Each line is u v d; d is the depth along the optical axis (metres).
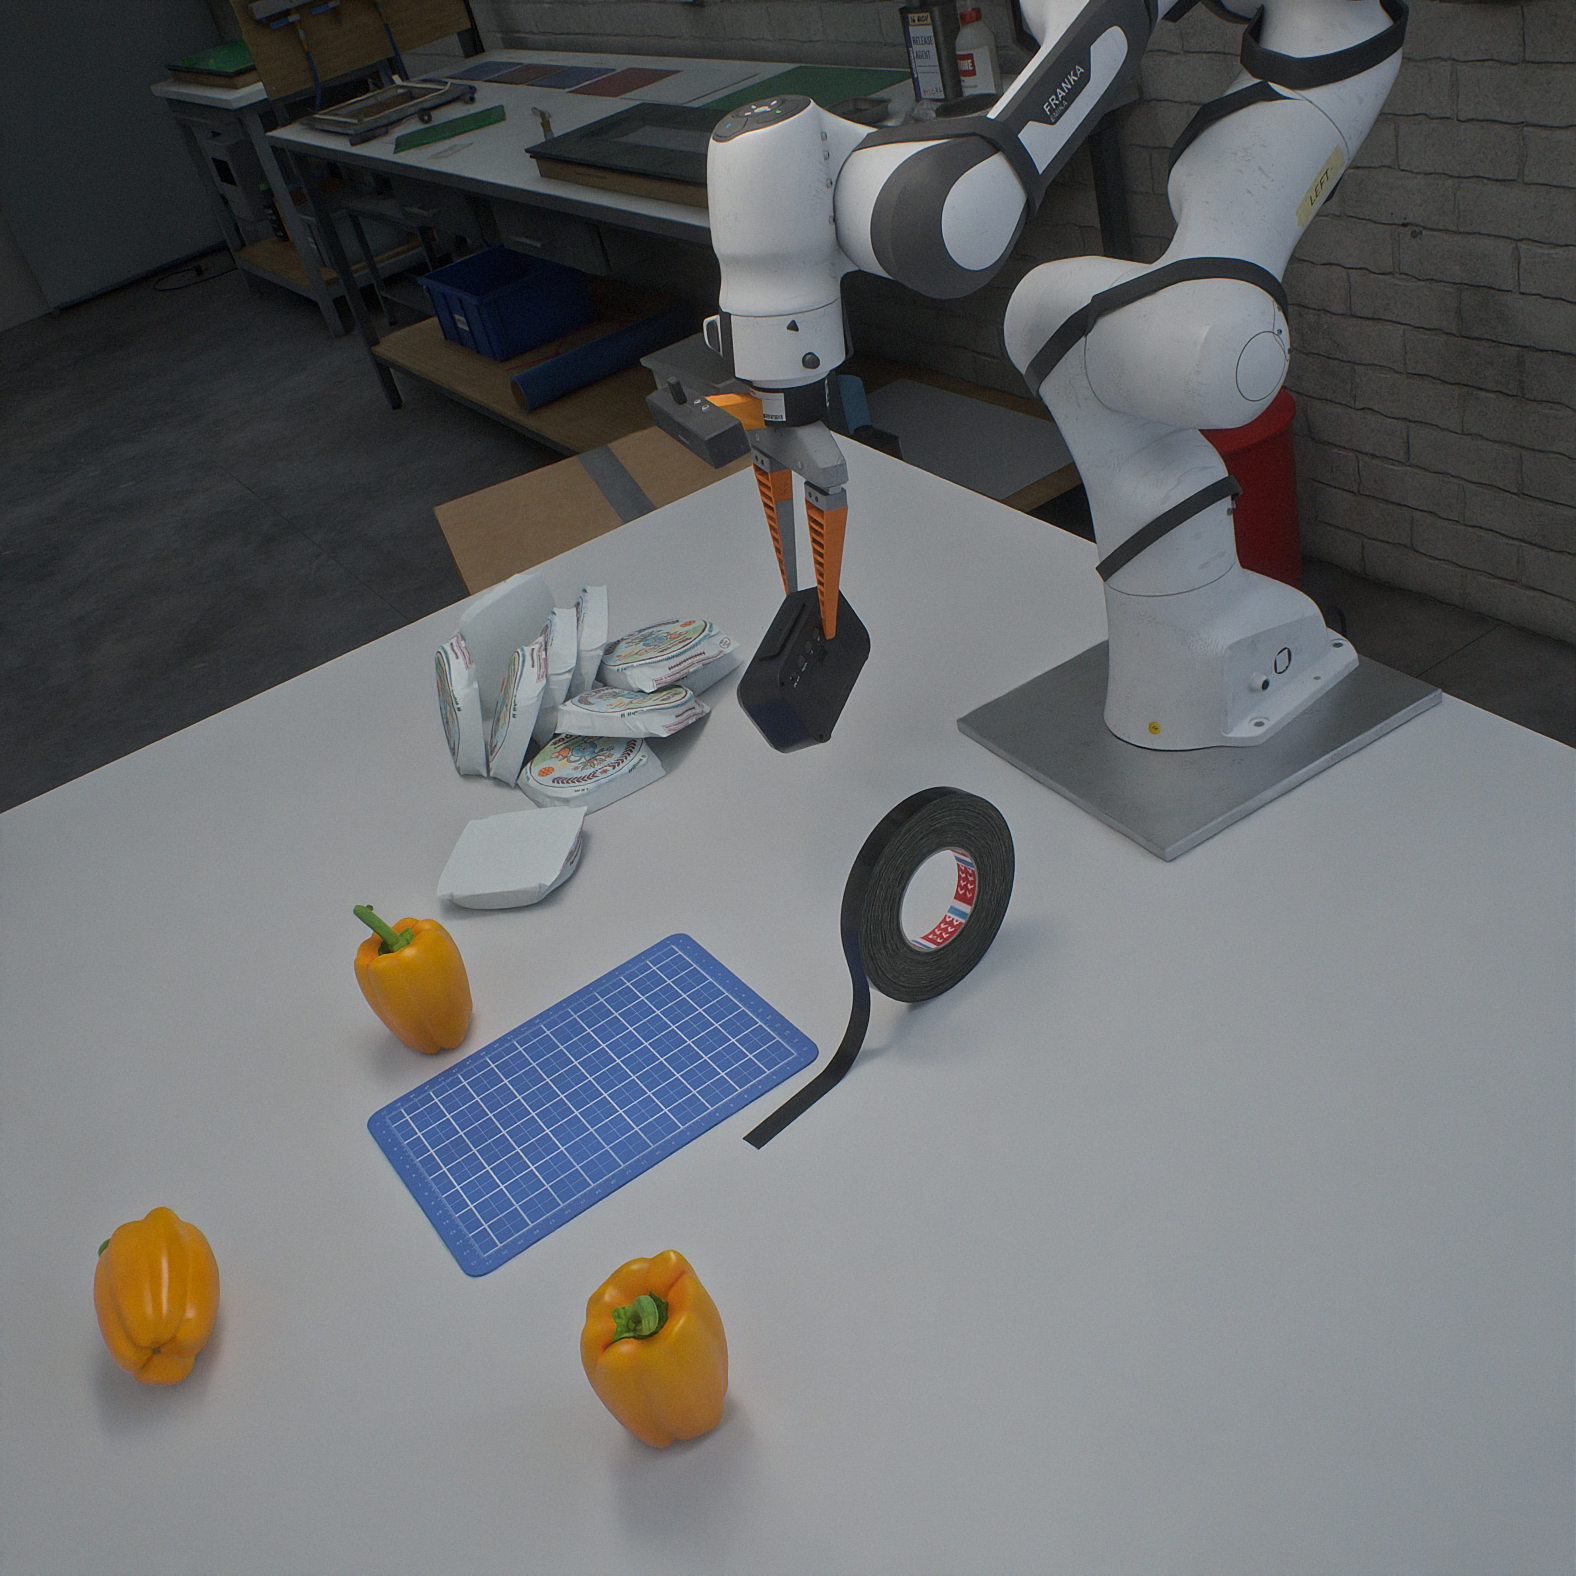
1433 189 2.635
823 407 1.242
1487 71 2.456
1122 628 1.397
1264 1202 1.035
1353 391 2.984
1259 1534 0.866
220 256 8.267
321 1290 1.176
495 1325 1.110
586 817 1.595
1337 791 1.343
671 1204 1.159
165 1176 1.320
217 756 1.897
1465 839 1.258
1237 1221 1.028
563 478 2.942
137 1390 1.143
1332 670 1.443
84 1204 1.317
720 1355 0.974
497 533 2.813
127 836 1.796
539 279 4.872
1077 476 3.351
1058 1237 1.052
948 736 1.551
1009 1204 1.084
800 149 1.132
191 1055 1.442
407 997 1.301
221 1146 1.332
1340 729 1.386
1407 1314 0.947
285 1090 1.370
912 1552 0.906
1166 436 1.334
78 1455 1.109
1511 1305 0.936
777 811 1.521
